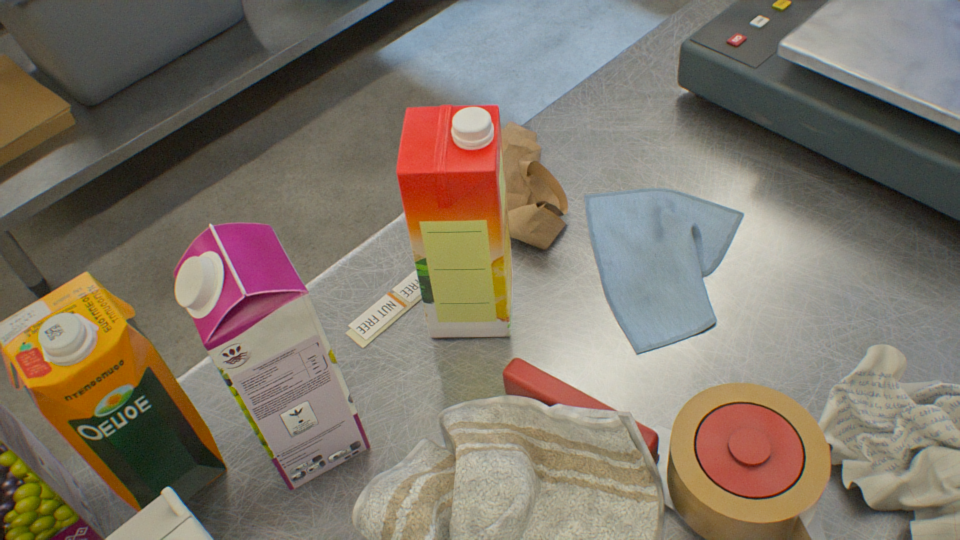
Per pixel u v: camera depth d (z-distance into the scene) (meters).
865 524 0.606
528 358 0.729
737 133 0.886
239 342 0.538
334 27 2.127
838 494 0.622
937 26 0.791
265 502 0.667
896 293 0.733
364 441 0.678
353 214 2.019
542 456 0.662
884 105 0.787
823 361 0.697
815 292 0.743
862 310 0.725
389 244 0.835
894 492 0.598
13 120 1.914
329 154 2.171
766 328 0.724
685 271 0.738
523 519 0.595
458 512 0.601
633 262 0.784
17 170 1.859
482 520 0.599
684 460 0.594
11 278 1.999
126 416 0.573
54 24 1.804
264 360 0.559
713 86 0.883
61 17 1.807
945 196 0.753
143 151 2.259
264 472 0.684
